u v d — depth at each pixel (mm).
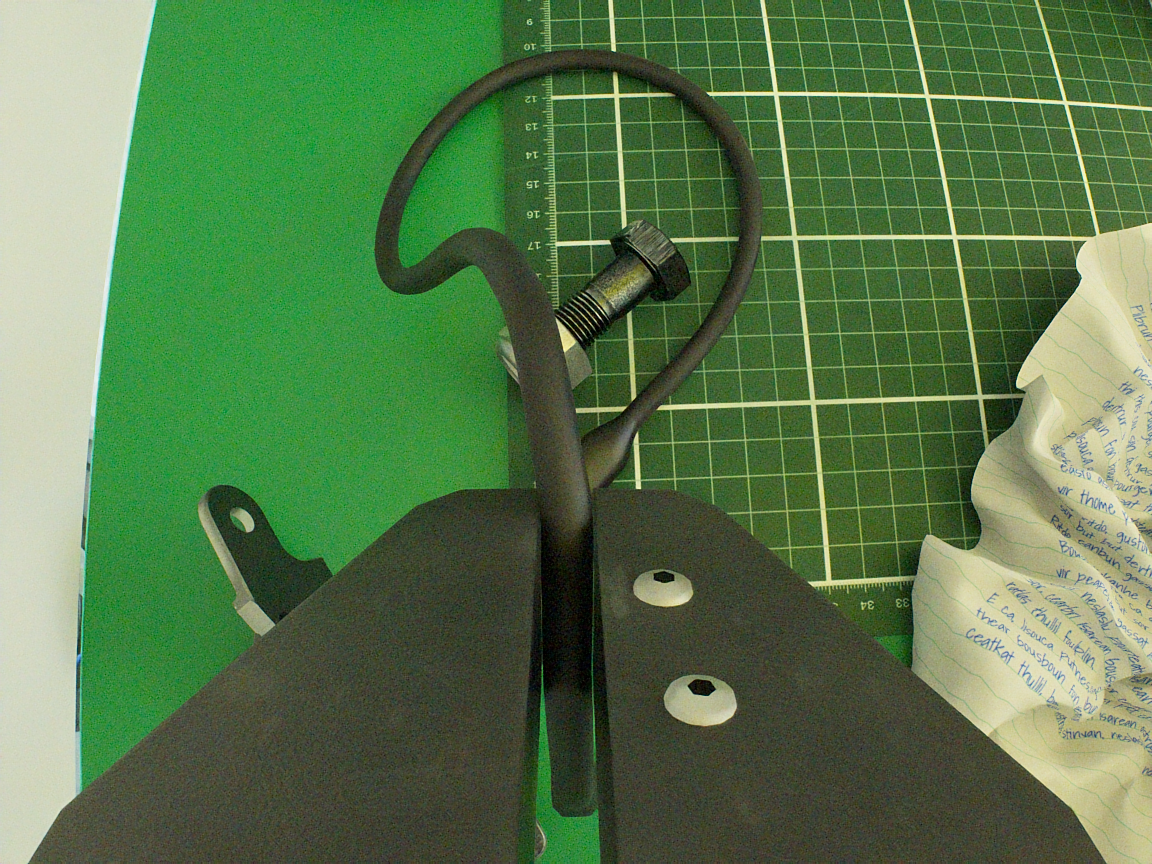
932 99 267
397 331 253
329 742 67
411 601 87
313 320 254
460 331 253
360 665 77
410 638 81
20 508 209
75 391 239
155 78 274
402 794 62
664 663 77
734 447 242
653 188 260
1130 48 274
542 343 109
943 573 214
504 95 267
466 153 266
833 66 270
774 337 249
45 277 223
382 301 255
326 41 276
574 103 267
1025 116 266
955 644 206
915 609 226
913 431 243
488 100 270
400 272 198
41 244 221
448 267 161
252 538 220
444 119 259
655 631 82
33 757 205
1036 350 230
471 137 267
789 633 82
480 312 254
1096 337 221
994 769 64
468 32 276
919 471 240
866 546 236
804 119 265
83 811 58
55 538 225
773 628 83
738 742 67
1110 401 224
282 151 267
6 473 204
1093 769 209
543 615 108
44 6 214
